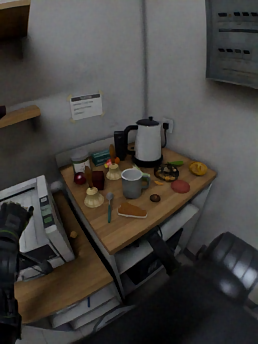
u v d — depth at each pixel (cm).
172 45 63.5
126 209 52.7
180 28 54.3
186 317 8.7
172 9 50.3
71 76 64.3
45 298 37.0
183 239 111.8
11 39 37.6
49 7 38.3
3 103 50.0
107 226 48.0
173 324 8.4
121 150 82.4
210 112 64.7
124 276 99.2
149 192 61.8
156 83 85.0
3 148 58.3
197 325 7.9
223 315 8.0
